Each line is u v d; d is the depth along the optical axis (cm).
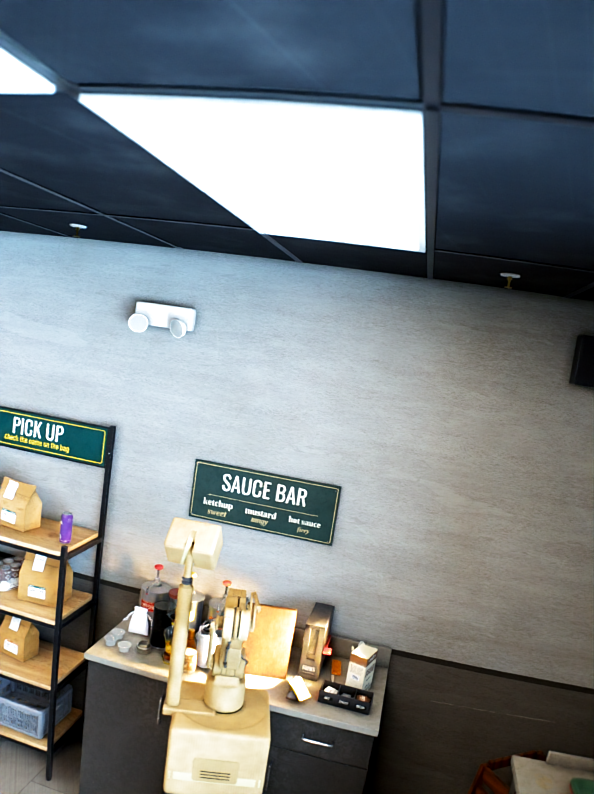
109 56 87.1
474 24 64.9
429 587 292.4
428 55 73.4
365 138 105.2
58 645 292.7
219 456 309.9
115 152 140.8
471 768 293.6
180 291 308.6
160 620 282.1
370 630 299.7
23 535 300.7
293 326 297.9
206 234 249.2
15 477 335.9
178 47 81.8
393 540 294.5
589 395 271.8
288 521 303.2
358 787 248.9
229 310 303.9
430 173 122.6
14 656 313.9
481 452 283.4
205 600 316.8
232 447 308.2
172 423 314.0
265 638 271.9
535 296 274.0
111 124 118.9
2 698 306.2
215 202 184.1
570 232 152.1
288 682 271.6
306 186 144.7
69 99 107.4
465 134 98.6
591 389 271.5
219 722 218.6
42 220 268.6
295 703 255.6
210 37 77.7
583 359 261.1
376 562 296.9
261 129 108.3
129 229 263.7
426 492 289.8
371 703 257.4
